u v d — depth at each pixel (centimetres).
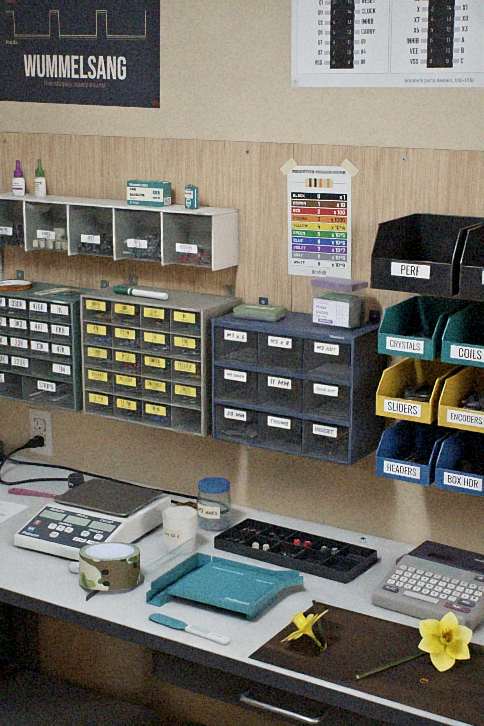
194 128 238.8
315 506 242.5
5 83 262.5
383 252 204.2
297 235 229.8
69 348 255.8
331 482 239.2
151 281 251.2
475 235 196.1
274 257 233.8
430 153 211.9
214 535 235.8
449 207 212.1
